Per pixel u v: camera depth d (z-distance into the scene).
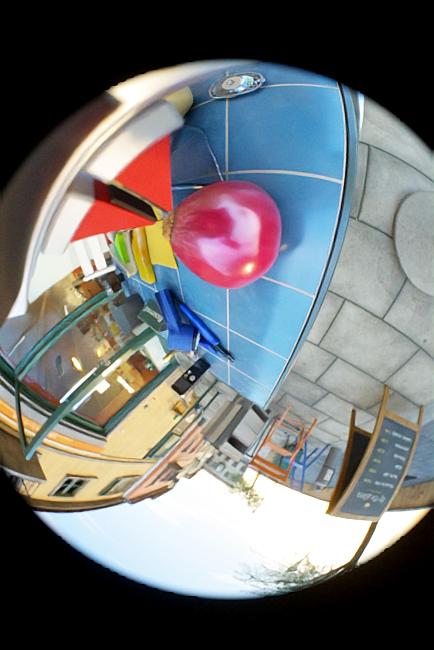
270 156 0.072
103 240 1.260
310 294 0.129
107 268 0.679
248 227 0.070
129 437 2.983
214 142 0.078
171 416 4.474
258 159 0.078
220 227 0.070
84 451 1.541
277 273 0.137
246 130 0.060
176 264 0.220
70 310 6.437
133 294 0.446
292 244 0.112
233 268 0.084
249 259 0.080
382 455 0.482
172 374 3.370
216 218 0.068
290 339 0.174
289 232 0.108
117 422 2.421
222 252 0.077
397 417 0.577
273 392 0.266
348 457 0.708
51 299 5.048
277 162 0.073
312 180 0.070
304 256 0.112
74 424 1.438
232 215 0.067
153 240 0.218
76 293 6.448
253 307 0.181
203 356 0.361
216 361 0.333
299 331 0.160
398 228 0.308
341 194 0.065
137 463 3.669
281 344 0.188
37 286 0.765
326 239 0.093
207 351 0.330
